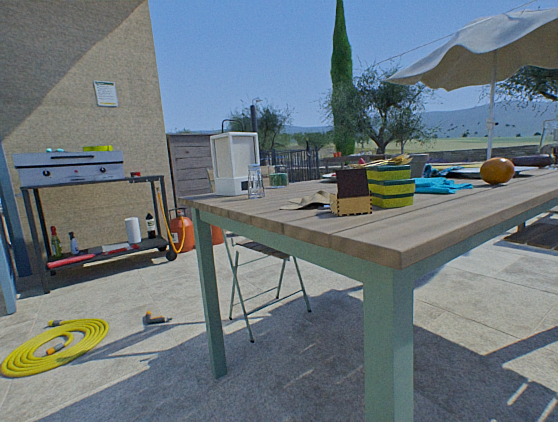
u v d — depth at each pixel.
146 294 1.905
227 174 0.957
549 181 0.773
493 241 2.491
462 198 0.596
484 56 3.626
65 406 1.037
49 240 2.518
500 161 0.744
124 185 2.815
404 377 0.394
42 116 2.413
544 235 1.085
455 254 0.482
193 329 1.455
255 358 1.206
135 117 2.813
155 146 2.946
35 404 1.062
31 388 1.142
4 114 2.287
